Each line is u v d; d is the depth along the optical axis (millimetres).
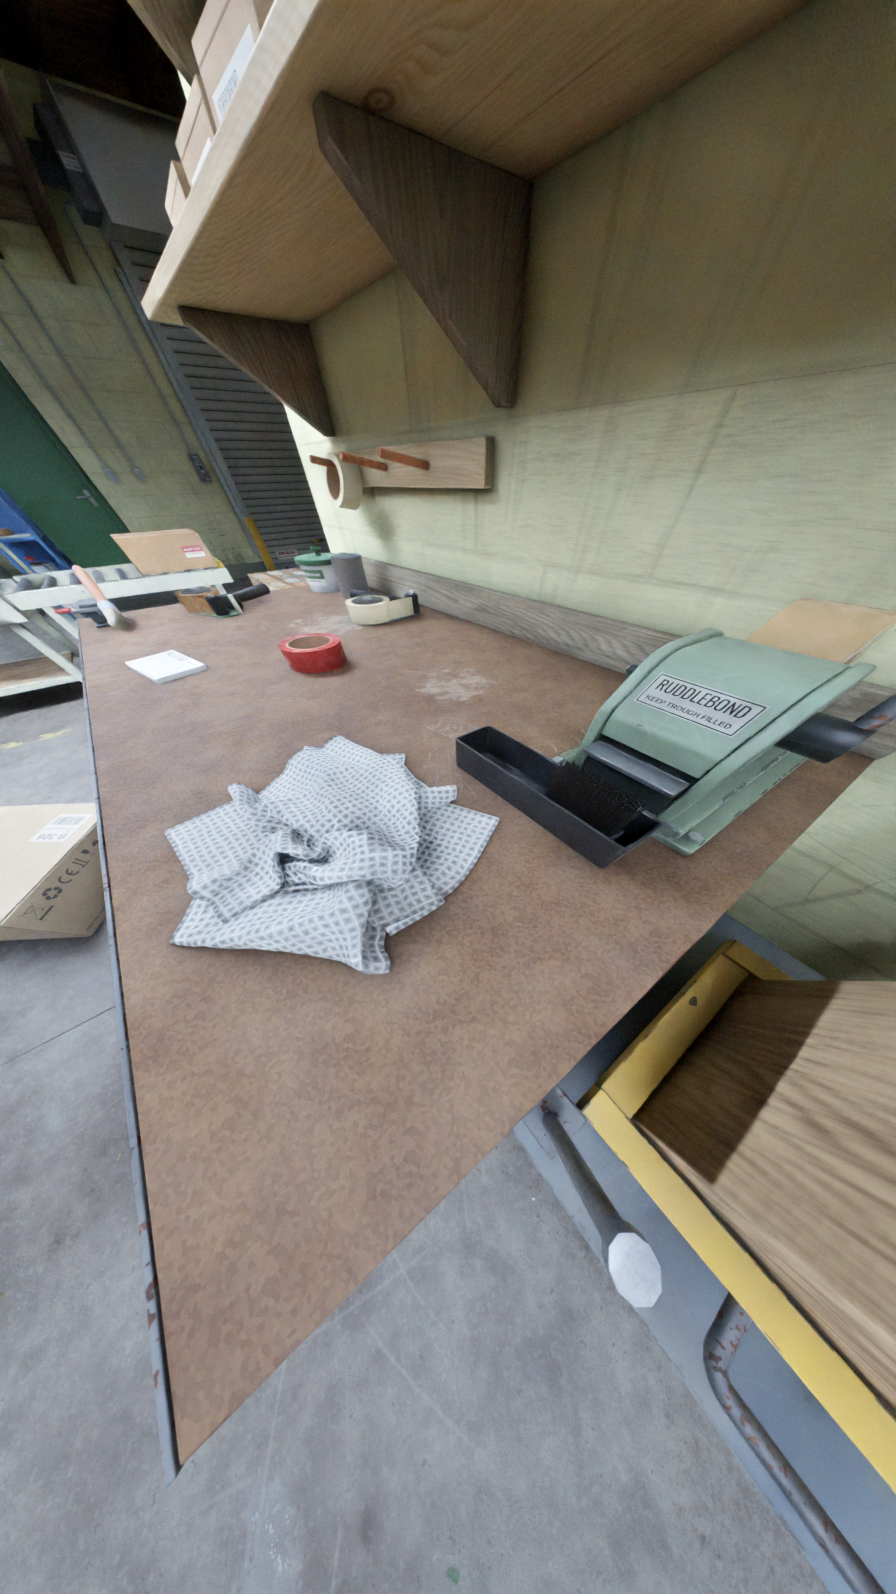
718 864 295
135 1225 618
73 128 2080
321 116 263
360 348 599
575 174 319
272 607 899
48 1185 655
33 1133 708
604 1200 210
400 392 593
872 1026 265
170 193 503
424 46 229
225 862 301
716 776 229
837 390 287
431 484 639
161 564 1916
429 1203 160
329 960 242
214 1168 170
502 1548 428
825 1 211
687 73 248
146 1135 179
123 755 426
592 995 223
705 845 310
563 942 248
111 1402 500
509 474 539
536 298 391
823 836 518
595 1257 585
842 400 289
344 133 270
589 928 255
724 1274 273
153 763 413
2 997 896
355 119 268
